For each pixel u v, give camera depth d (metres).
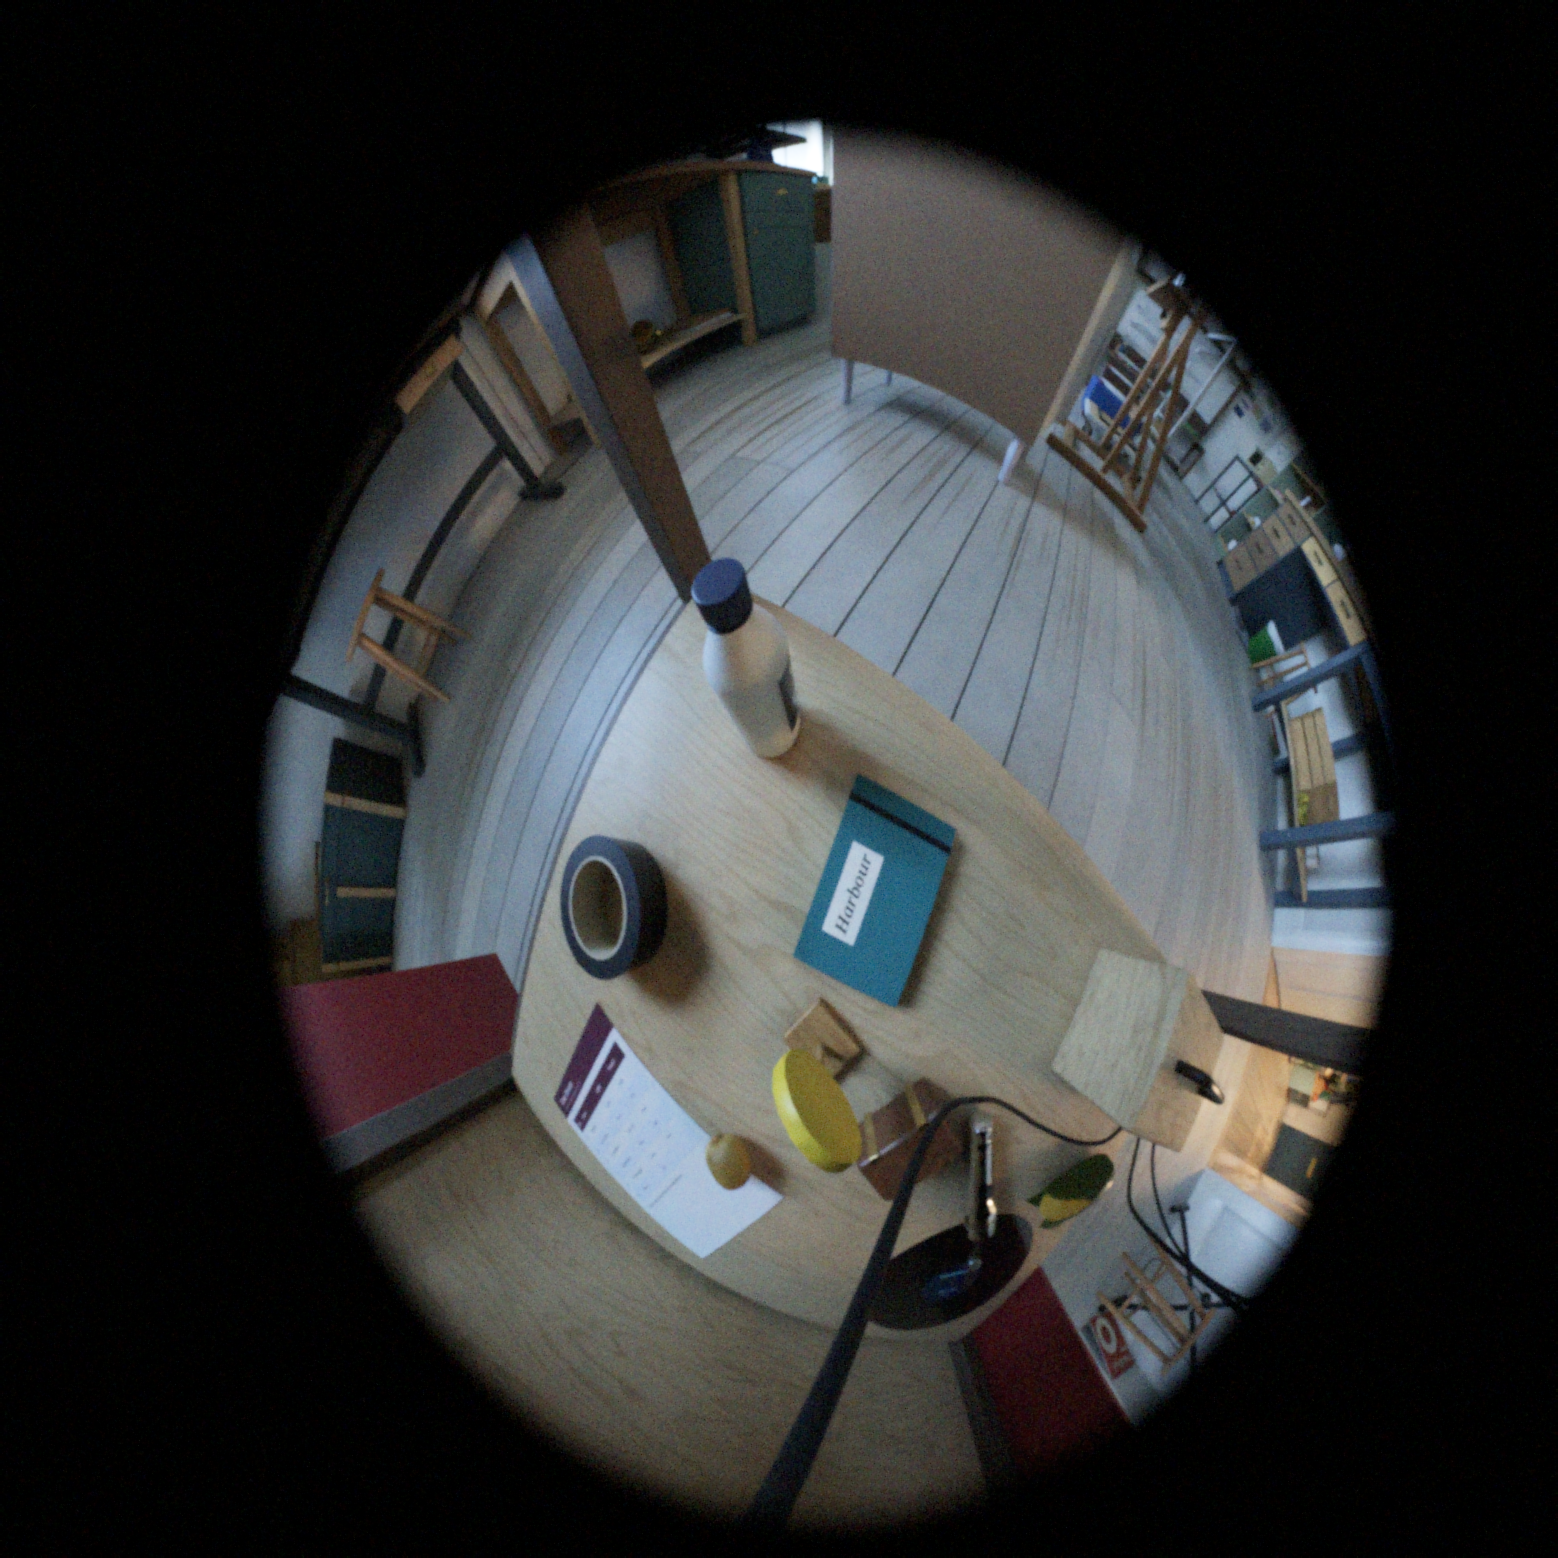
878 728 0.278
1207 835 0.434
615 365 0.063
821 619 0.469
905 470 0.520
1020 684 0.460
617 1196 0.223
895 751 0.276
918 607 0.473
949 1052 0.250
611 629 0.475
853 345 0.371
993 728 0.451
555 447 0.558
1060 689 0.461
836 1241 0.224
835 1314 0.203
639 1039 0.249
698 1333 0.134
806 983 0.257
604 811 0.272
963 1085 0.246
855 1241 0.224
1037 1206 0.210
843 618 0.469
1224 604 0.574
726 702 0.180
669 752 0.277
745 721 0.202
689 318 0.483
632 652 0.468
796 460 0.523
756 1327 0.175
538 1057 0.241
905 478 0.515
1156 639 0.491
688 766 0.275
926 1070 0.248
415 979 0.163
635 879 0.218
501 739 0.458
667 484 0.171
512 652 0.483
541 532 0.537
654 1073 0.246
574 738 0.453
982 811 0.271
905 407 0.568
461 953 0.405
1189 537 0.619
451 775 0.453
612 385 0.073
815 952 0.244
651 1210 0.222
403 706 0.431
